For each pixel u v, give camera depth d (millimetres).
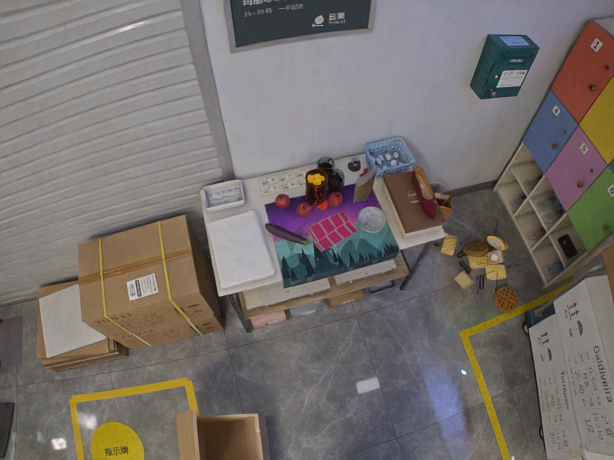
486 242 2605
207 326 2175
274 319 2263
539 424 1959
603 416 1326
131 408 2043
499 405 2046
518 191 2732
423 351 2242
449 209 2414
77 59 1091
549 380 1775
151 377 2148
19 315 2290
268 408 2083
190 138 1607
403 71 1600
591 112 1623
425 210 1724
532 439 1915
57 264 2087
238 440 1971
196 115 1506
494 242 2512
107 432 1952
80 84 1181
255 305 2109
